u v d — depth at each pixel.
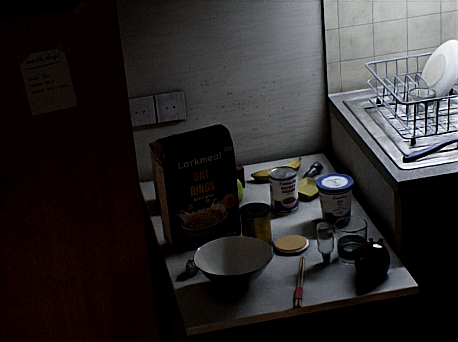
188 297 2.782
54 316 2.806
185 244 2.981
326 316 3.644
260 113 3.393
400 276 2.795
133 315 2.851
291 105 3.404
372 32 3.356
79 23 2.533
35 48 2.535
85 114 2.619
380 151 3.036
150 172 3.394
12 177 2.642
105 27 2.549
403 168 2.926
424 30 3.388
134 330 2.869
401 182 2.872
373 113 3.276
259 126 3.409
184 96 3.322
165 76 3.286
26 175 2.647
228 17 3.256
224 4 3.239
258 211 2.959
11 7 2.489
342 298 2.726
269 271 2.862
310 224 3.065
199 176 2.926
